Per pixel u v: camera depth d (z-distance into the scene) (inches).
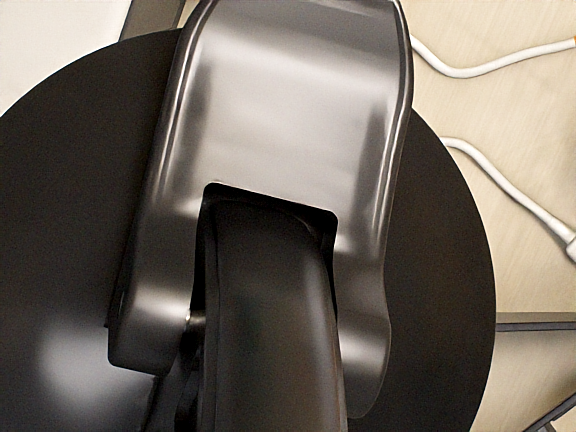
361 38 6.61
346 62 6.62
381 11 6.60
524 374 20.04
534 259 19.71
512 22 19.30
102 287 6.57
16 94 20.31
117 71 6.90
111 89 6.86
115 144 6.72
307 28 6.57
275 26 6.54
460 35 19.62
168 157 6.38
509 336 20.04
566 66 19.10
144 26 20.15
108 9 19.49
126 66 6.92
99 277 6.57
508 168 19.65
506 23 19.34
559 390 19.87
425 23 19.80
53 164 6.74
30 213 6.69
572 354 19.71
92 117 6.80
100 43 19.64
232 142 6.44
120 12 19.52
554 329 18.07
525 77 19.35
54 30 19.88
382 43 6.63
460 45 19.65
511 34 19.33
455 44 19.67
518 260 19.81
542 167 19.46
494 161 19.72
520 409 20.15
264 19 6.53
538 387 19.99
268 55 6.55
